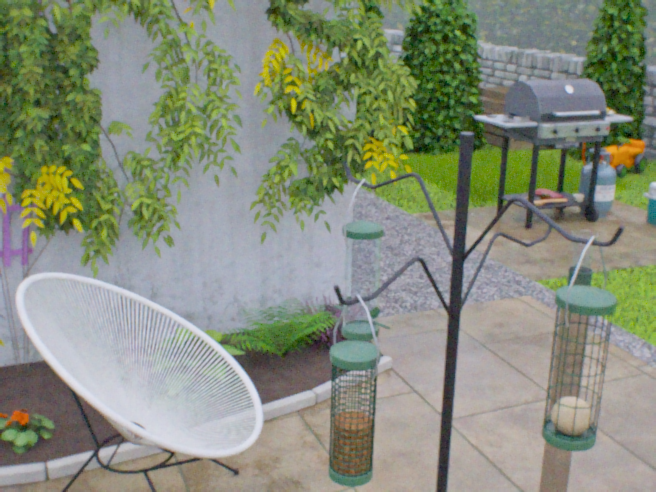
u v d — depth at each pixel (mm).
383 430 3503
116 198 3713
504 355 4250
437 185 7900
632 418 3634
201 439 2742
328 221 4410
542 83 6383
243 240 4250
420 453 3332
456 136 9475
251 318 4406
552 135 6265
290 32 4012
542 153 9662
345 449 1214
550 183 7935
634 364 4170
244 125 4065
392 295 5073
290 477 3151
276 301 4434
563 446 1185
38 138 3432
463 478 3164
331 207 4391
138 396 2873
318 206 4045
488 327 4604
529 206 1187
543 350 4318
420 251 5945
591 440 1187
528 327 4613
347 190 4398
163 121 3902
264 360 4066
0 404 3587
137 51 3758
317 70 4126
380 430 3502
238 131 4062
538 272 5531
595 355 4267
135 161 3647
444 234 1323
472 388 3889
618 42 8827
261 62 4001
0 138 3432
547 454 2766
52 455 3204
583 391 3876
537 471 3218
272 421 3560
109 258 4002
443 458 1421
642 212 7121
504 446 3393
